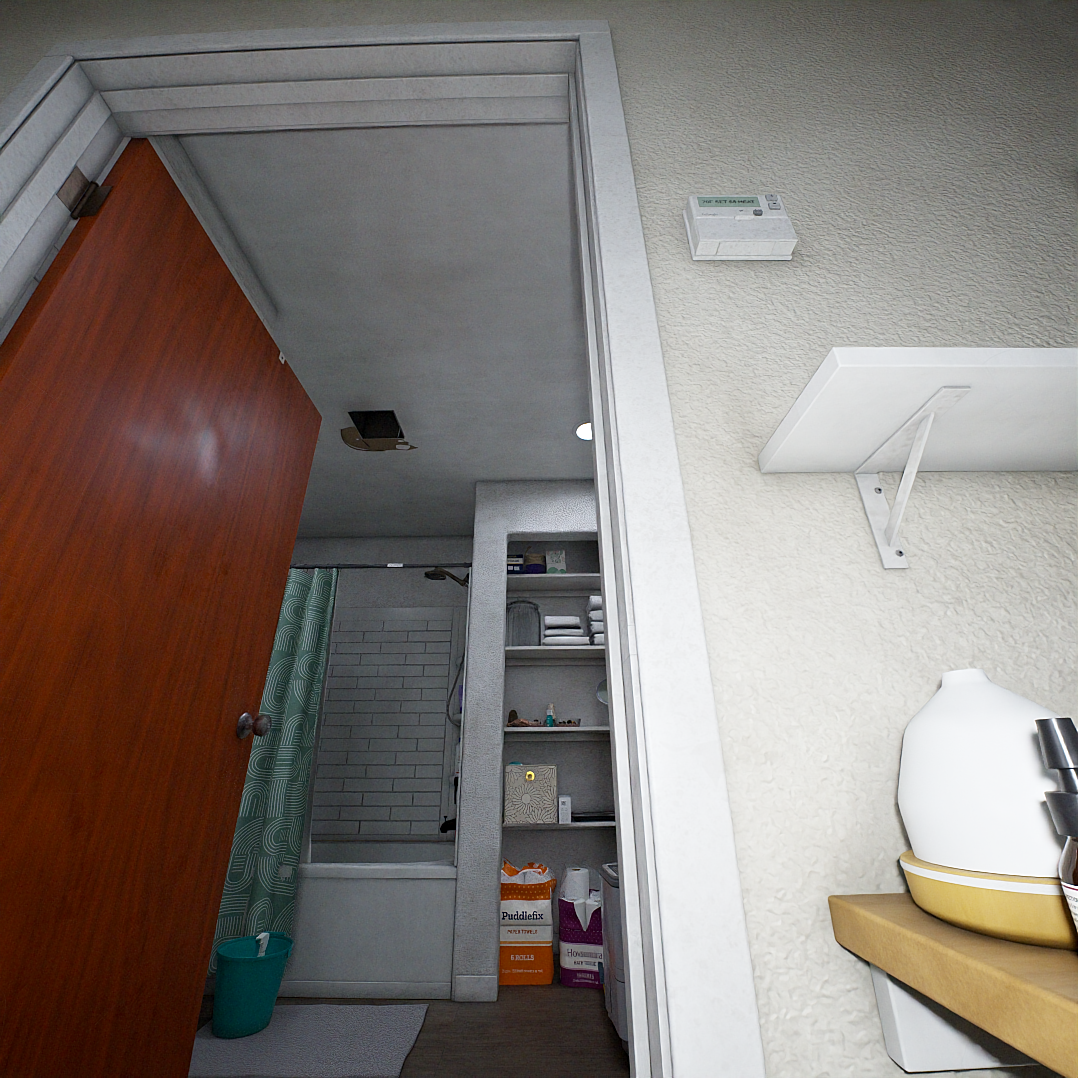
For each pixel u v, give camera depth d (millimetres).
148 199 985
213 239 1449
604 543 496
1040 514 458
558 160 1388
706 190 672
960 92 786
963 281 593
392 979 1997
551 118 972
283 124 969
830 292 585
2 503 710
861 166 695
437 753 3057
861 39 865
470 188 1455
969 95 782
